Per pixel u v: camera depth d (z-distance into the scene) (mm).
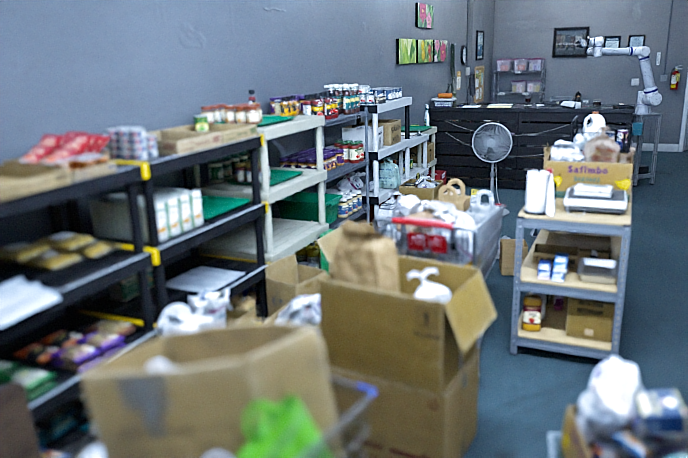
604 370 2330
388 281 2750
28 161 2592
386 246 2743
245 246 4001
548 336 3743
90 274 2546
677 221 6551
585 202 3542
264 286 3782
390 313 2574
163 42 3617
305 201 4993
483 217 3808
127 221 2987
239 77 4342
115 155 2860
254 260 3830
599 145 3832
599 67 10848
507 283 4983
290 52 4948
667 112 10597
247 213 3498
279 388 1602
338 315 2717
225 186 3928
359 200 5206
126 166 2668
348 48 5931
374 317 2619
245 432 1569
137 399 1520
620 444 1996
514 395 3381
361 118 6368
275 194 3760
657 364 3659
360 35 6158
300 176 4172
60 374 2527
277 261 3804
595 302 3607
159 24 3573
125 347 2743
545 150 4324
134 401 1522
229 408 1546
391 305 2562
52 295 2298
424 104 8249
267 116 4115
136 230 2743
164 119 3683
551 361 3732
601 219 3441
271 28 4662
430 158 7433
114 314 3101
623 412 2055
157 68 3591
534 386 3464
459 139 8361
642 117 7931
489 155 6861
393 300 2550
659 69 10477
